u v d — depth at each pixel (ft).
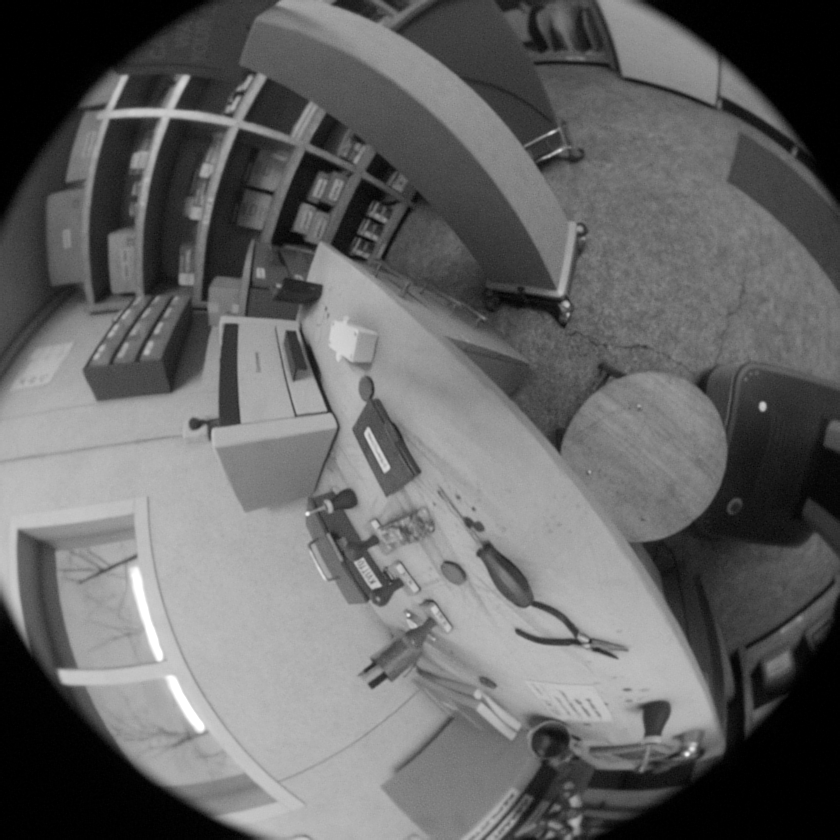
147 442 1.100
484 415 0.563
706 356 1.097
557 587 0.424
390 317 0.785
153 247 1.448
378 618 1.348
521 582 0.455
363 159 2.253
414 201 3.587
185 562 0.818
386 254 4.377
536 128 1.086
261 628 0.843
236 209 2.253
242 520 1.361
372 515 1.052
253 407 0.898
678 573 1.076
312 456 1.224
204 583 0.819
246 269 1.416
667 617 0.191
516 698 0.461
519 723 0.399
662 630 0.179
